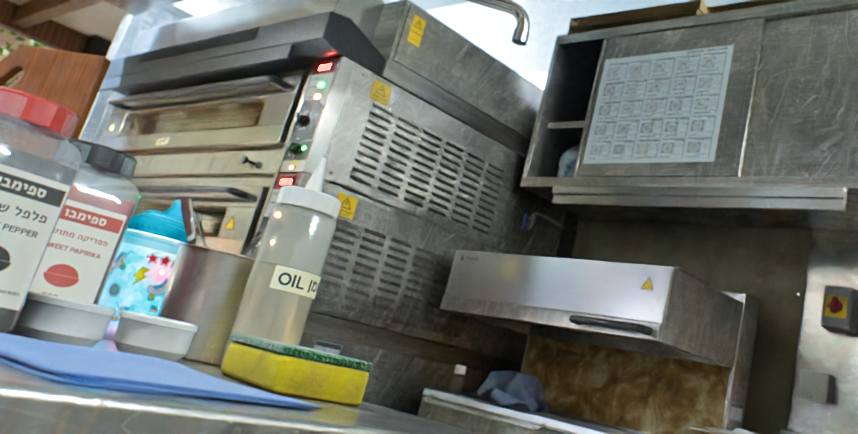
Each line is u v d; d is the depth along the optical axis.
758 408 2.421
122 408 0.401
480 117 2.729
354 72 2.324
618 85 2.692
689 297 2.079
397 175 2.445
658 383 2.401
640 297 2.030
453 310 2.406
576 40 2.893
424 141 2.526
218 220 2.957
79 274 0.752
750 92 2.366
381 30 2.515
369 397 2.353
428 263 2.578
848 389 2.293
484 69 2.753
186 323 0.792
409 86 2.482
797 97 2.290
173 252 0.943
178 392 0.461
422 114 2.528
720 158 2.344
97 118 3.436
